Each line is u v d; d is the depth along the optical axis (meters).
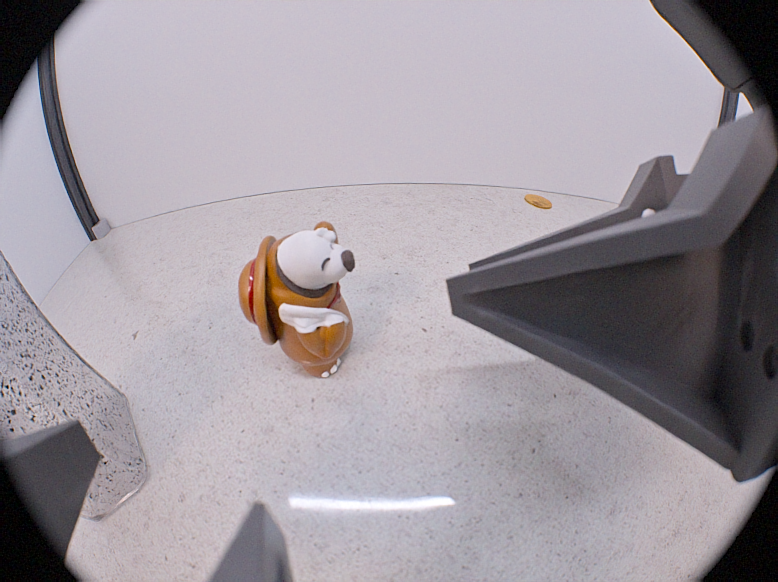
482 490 0.094
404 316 0.170
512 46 0.196
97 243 0.287
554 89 0.226
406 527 0.085
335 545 0.078
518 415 0.119
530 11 0.158
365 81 0.235
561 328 0.052
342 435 0.116
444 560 0.072
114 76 0.147
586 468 0.092
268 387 0.133
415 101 0.253
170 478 0.087
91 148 0.207
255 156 0.286
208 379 0.134
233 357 0.146
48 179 0.163
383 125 0.273
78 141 0.186
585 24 0.150
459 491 0.095
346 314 0.131
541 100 0.239
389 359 0.147
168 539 0.062
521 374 0.136
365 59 0.216
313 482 0.099
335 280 0.103
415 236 0.235
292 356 0.125
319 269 0.096
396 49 0.209
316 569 0.069
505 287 0.059
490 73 0.223
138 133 0.224
